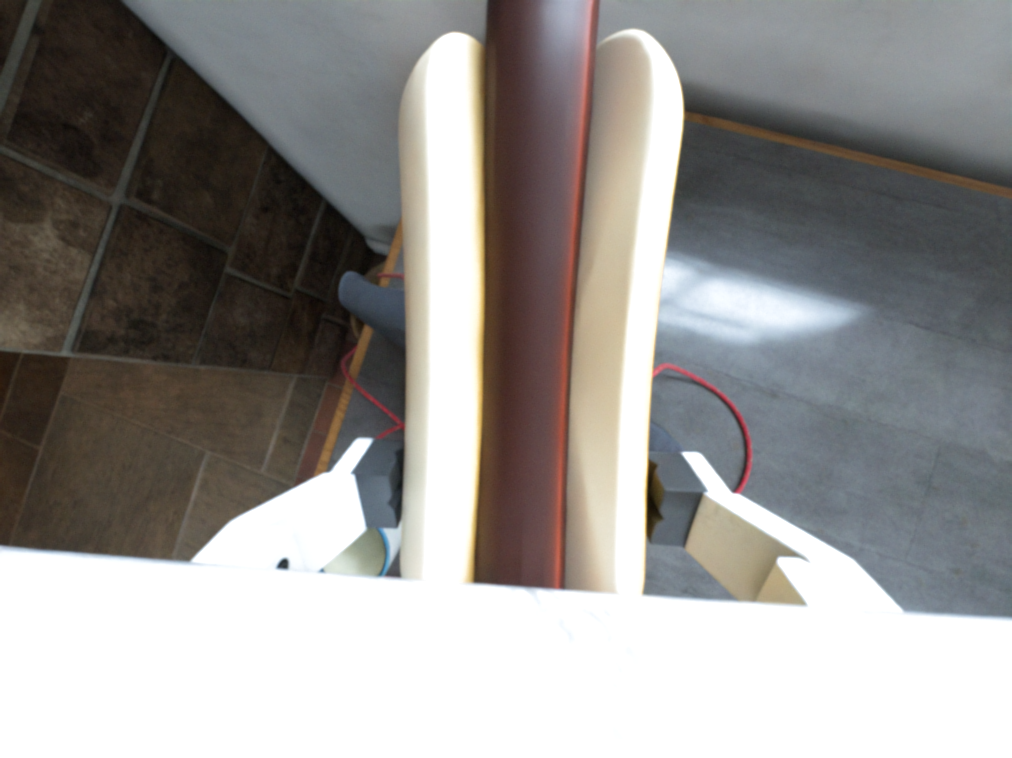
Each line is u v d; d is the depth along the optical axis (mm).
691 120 276
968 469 245
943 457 247
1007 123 244
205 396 1126
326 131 541
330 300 951
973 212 251
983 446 244
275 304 769
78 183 420
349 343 1084
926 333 251
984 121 247
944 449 247
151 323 540
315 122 527
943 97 242
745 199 268
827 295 259
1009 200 249
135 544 1130
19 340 411
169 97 471
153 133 467
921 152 283
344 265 960
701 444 264
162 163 487
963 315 249
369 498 84
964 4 196
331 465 292
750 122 307
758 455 259
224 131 552
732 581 72
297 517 70
